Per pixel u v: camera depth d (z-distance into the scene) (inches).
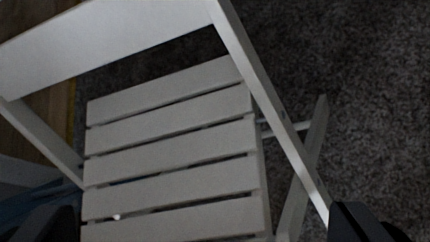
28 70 22.11
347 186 36.38
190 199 22.70
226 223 21.23
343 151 37.41
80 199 29.83
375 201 34.93
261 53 44.68
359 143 36.94
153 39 19.46
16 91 23.41
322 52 41.23
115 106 27.53
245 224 20.72
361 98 38.01
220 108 23.45
